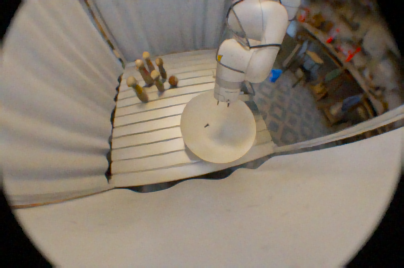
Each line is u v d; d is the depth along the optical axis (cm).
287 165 27.4
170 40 67.2
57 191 15.9
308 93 165.4
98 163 35.0
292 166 24.9
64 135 23.2
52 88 20.7
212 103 45.9
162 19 52.5
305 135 129.2
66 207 12.5
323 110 149.6
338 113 119.5
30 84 12.8
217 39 70.4
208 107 46.6
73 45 27.7
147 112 52.1
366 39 67.4
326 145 121.1
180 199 19.1
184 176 40.0
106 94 49.4
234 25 18.0
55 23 17.5
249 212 11.8
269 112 144.9
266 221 8.9
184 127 38.2
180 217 11.9
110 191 31.7
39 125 15.7
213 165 42.0
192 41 68.8
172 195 23.6
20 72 9.9
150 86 59.5
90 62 38.3
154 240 7.4
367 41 67.0
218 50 22.7
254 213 11.3
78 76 30.0
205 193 21.7
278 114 143.8
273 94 159.8
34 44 12.0
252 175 27.0
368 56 74.0
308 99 158.9
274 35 14.2
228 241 6.7
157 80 49.4
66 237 5.9
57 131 21.2
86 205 16.7
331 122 129.5
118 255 5.1
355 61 91.8
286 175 17.1
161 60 50.2
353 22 72.4
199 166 41.8
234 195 19.9
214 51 75.2
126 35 54.0
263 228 7.8
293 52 147.9
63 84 24.8
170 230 9.0
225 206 14.6
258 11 13.9
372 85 69.2
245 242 6.2
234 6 16.2
